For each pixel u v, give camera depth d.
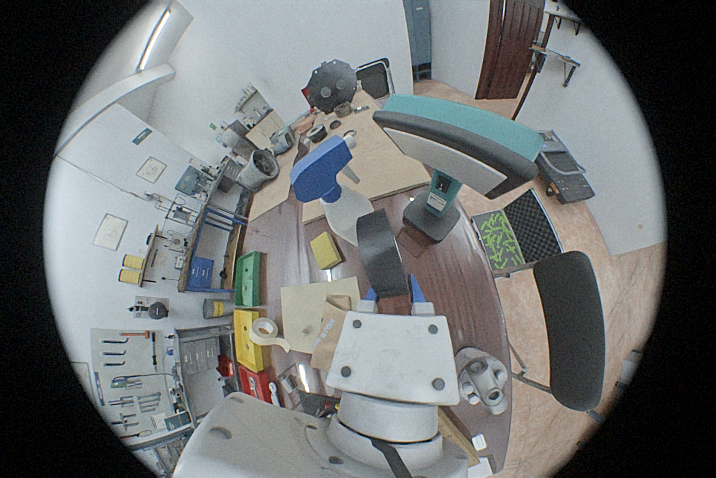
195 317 1.073
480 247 0.227
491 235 0.709
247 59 0.656
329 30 0.613
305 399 0.231
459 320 0.200
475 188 0.102
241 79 1.396
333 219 0.202
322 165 0.123
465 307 0.204
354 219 0.215
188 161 1.302
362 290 0.296
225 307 1.366
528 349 0.382
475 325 0.183
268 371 0.300
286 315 0.344
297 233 0.436
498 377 0.086
